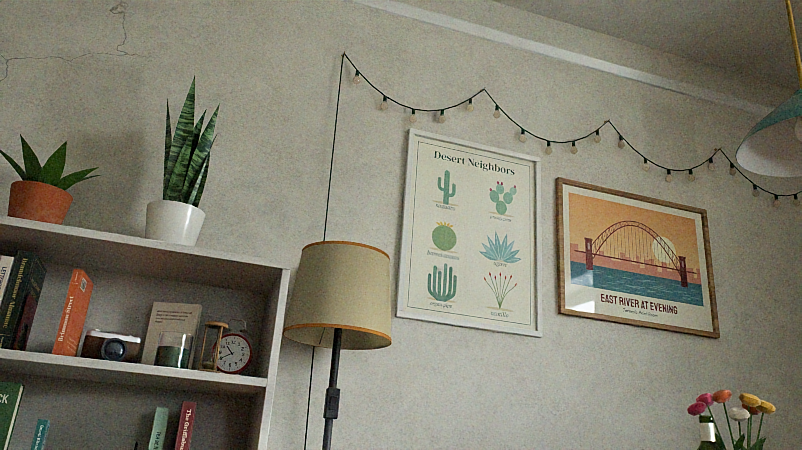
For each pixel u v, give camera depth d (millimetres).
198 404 1753
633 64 2705
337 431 1859
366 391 1921
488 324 2092
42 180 1628
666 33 2680
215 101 2066
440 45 2420
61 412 1647
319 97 2189
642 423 2177
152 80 2023
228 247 1930
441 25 2442
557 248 2286
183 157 1766
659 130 2631
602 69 2628
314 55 2236
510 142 2378
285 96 2150
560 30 2637
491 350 2090
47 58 1942
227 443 1745
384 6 2382
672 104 2702
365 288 1685
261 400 1595
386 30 2365
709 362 2342
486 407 2022
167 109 1837
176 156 1762
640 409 2191
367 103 2240
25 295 1556
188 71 2070
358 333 1886
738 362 2383
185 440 1518
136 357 1624
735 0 2479
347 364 1929
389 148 2211
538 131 2435
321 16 2296
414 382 1976
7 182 1796
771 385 2396
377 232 2097
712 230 2548
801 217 2727
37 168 1624
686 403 2256
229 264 1658
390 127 2239
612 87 2626
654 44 2750
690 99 2745
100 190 1867
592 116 2543
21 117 1863
